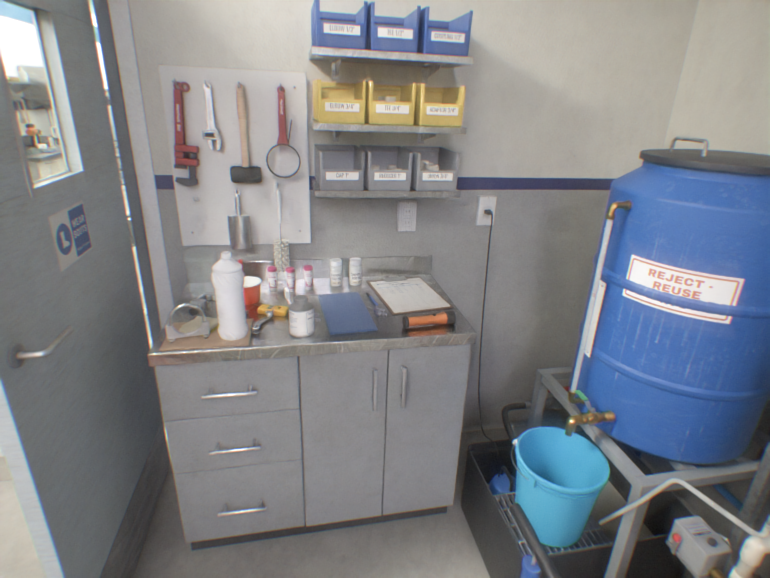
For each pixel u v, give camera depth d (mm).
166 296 1741
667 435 1290
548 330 2184
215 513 1525
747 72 1575
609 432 1398
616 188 1311
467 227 1902
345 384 1443
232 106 1533
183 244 1664
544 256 2029
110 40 1422
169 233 1669
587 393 1460
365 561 1624
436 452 1625
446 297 1702
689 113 1812
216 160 1584
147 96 1499
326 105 1396
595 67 1766
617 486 1855
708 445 1275
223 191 1626
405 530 1747
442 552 1668
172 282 1737
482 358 2164
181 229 1644
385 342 1394
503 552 1463
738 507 1607
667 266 1172
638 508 1266
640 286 1235
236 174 1557
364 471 1589
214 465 1454
